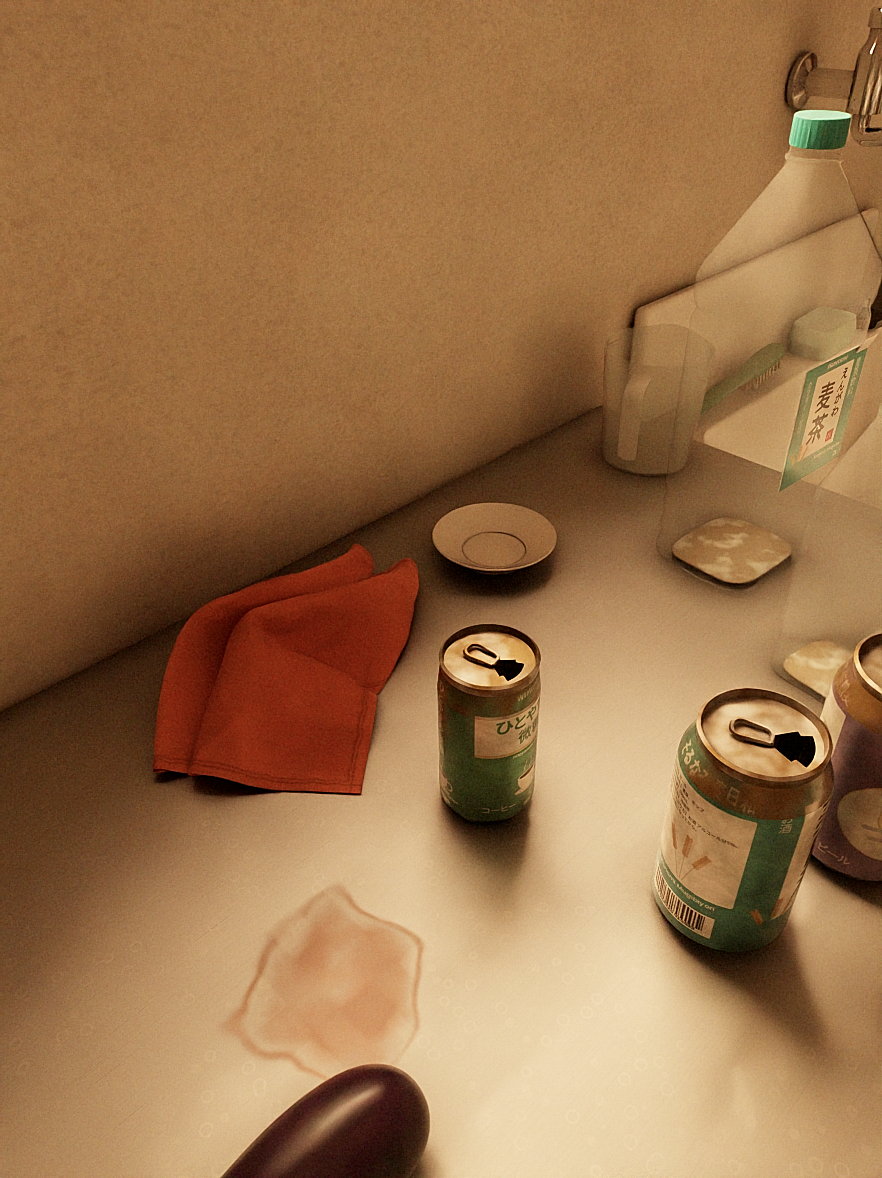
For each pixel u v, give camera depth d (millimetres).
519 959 436
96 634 611
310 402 659
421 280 687
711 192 916
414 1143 343
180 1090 389
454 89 634
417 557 710
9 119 448
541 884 469
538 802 513
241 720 538
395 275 666
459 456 807
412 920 453
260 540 681
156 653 622
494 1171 362
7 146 452
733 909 408
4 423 509
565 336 844
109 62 470
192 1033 409
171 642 631
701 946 440
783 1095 384
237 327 590
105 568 595
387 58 586
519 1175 361
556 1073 393
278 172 564
